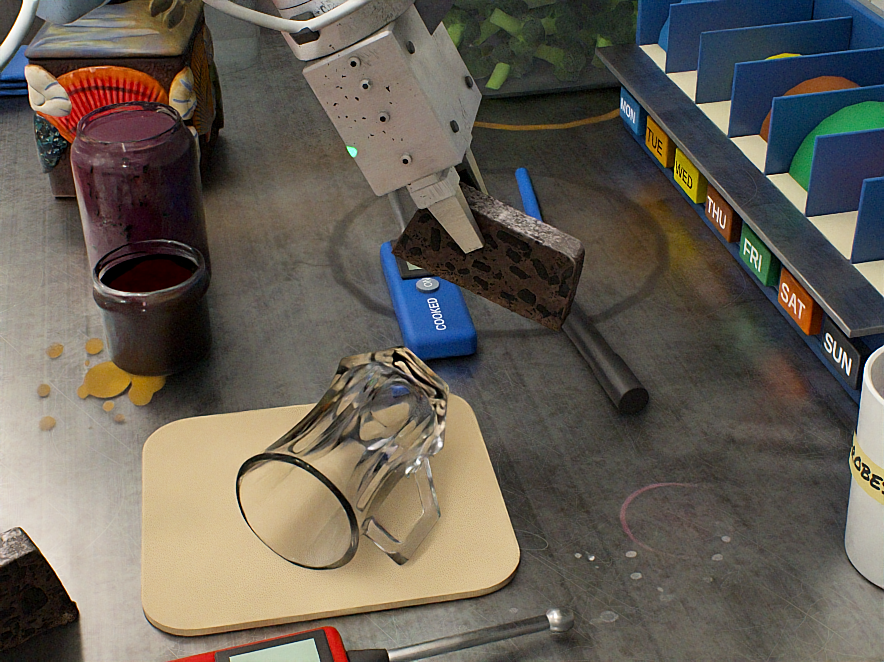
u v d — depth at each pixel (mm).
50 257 907
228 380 785
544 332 820
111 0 936
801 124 827
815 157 774
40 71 923
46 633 619
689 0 1002
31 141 1059
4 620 603
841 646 604
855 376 732
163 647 611
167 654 607
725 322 826
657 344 808
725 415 748
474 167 721
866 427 605
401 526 669
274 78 1156
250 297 860
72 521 684
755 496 690
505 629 599
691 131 896
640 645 607
